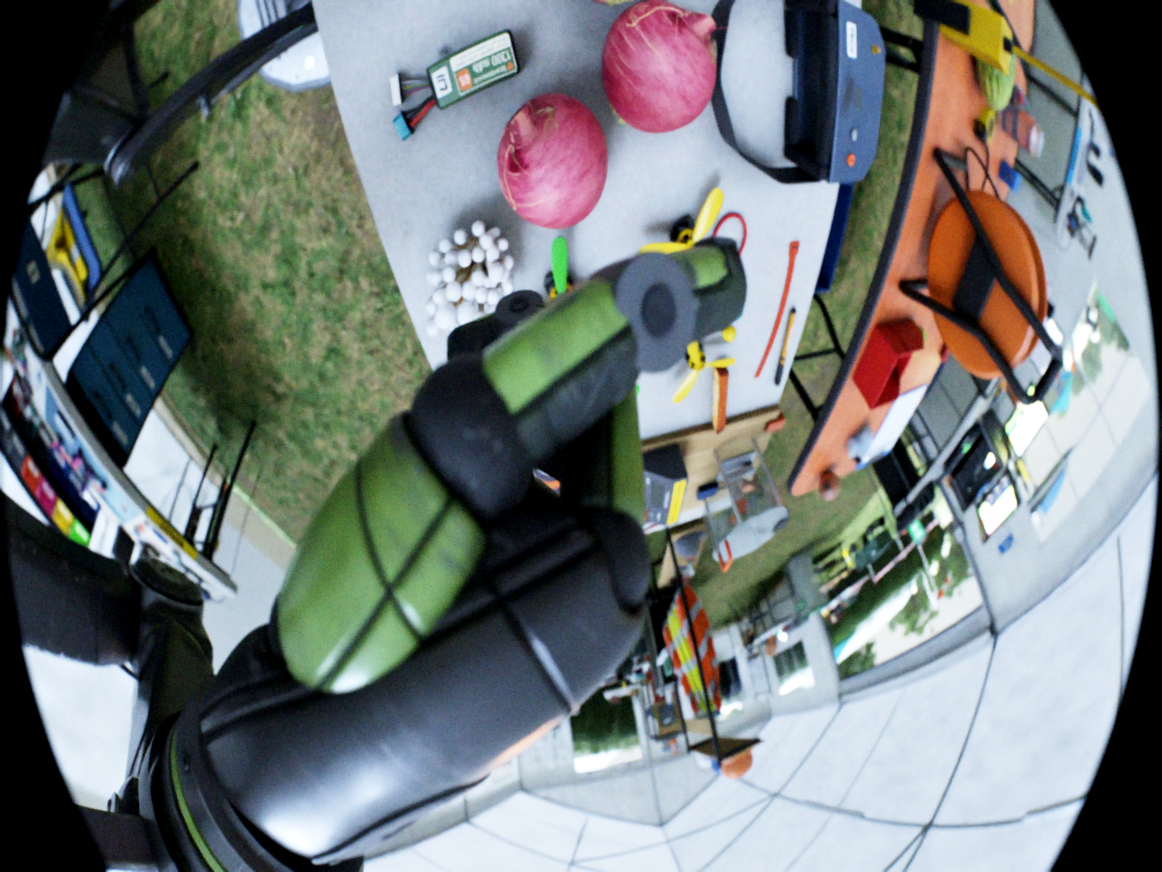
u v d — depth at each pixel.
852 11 0.120
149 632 0.068
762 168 0.276
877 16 0.445
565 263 0.329
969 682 1.115
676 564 2.101
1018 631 0.736
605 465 0.058
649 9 0.155
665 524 0.657
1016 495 0.841
